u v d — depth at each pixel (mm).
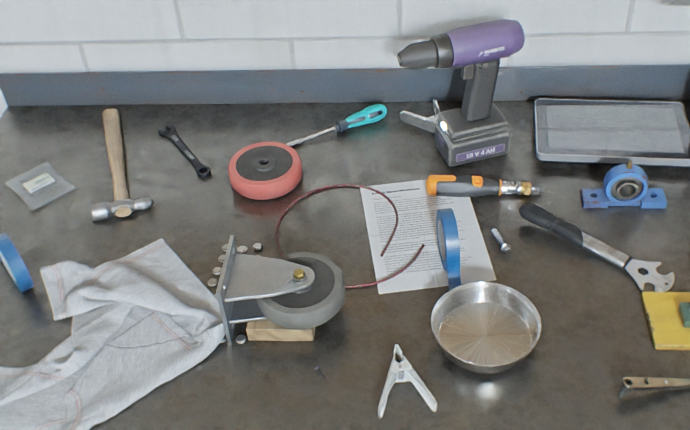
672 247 1286
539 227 1336
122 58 1603
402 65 1326
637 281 1229
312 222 1374
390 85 1595
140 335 1207
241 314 1191
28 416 1114
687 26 1482
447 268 1233
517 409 1083
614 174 1327
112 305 1241
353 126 1553
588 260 1275
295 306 1153
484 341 1154
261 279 1177
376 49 1554
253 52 1575
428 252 1307
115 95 1652
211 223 1386
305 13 1514
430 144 1514
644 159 1402
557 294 1227
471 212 1371
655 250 1283
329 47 1557
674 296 1199
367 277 1274
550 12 1481
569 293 1227
